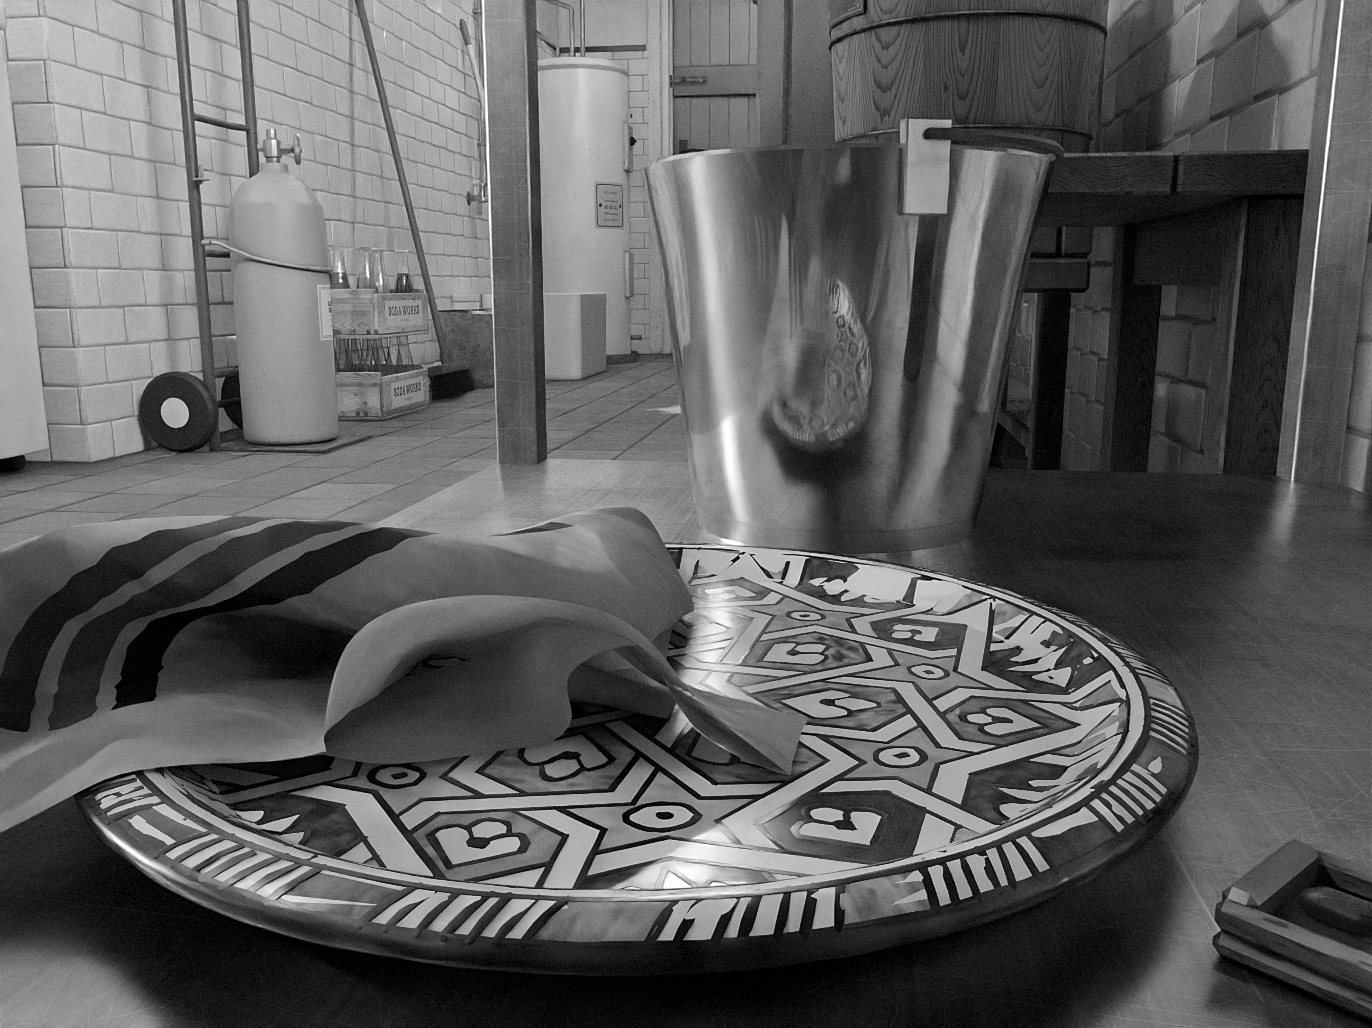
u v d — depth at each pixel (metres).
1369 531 0.697
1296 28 1.070
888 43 1.140
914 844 0.273
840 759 0.322
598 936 0.219
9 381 2.059
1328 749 0.370
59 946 0.260
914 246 0.586
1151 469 1.543
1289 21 1.088
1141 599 0.547
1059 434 1.596
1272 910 0.256
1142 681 0.354
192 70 2.572
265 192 2.354
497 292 0.938
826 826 0.282
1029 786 0.305
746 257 0.605
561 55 5.664
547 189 4.968
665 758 0.323
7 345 2.051
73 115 2.188
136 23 2.369
